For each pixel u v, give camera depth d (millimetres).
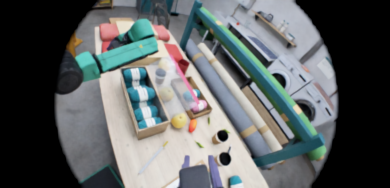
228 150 714
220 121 825
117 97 641
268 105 2221
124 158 502
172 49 964
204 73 1161
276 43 2369
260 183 676
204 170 95
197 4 893
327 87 1805
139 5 2918
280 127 2110
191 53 1259
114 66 346
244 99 1131
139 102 605
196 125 735
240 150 756
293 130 659
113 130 545
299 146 546
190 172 95
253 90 2429
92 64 292
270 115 2188
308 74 1812
